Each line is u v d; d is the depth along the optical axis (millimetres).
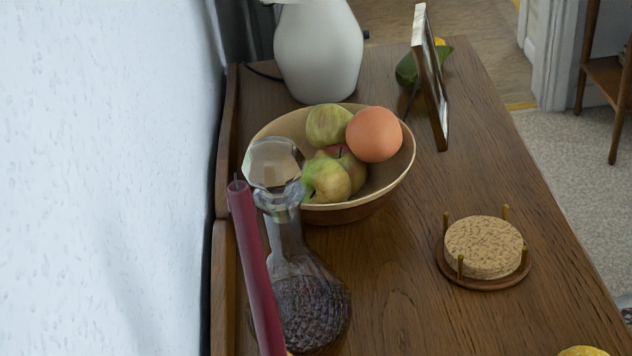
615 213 2143
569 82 2540
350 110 1024
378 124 905
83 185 445
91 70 493
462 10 3321
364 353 778
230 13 1629
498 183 980
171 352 621
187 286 728
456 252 845
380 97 1187
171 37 824
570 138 2459
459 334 784
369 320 813
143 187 597
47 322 361
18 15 376
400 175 948
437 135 1031
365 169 962
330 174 894
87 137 465
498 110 1120
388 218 947
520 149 1035
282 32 1126
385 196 883
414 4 3426
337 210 862
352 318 818
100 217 470
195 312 752
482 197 960
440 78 1105
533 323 785
